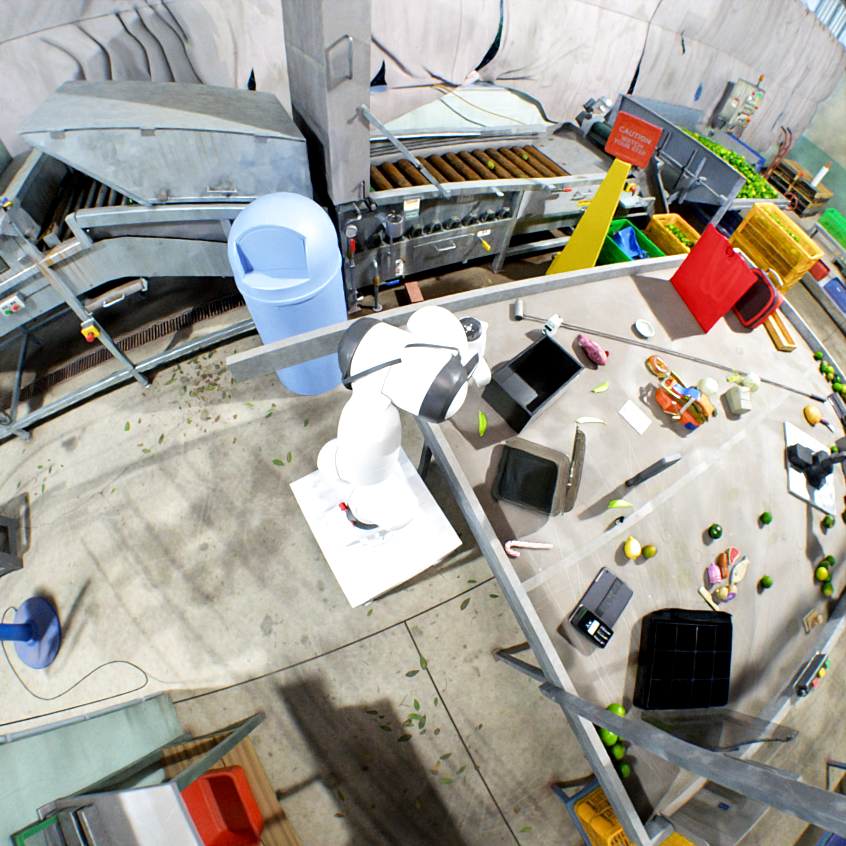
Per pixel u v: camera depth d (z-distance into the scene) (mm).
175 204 1316
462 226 2131
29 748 532
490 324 1449
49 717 1119
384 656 1491
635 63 2682
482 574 1683
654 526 1107
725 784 277
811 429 1339
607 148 1677
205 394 2032
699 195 2585
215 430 1934
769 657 881
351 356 565
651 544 1048
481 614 1597
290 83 1602
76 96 965
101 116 925
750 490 1179
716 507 1143
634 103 2647
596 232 2050
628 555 1034
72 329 2219
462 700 1413
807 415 1355
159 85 1267
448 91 2562
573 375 1193
